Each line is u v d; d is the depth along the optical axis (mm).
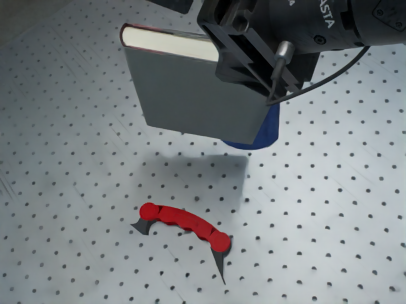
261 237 560
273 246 551
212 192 604
